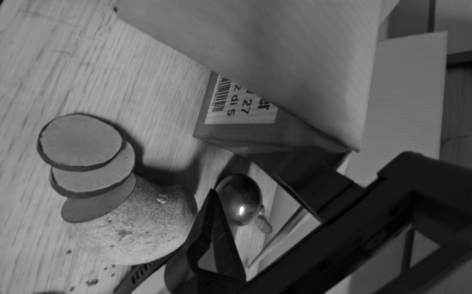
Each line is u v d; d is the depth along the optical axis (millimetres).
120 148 133
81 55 120
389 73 297
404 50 293
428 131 252
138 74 155
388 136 277
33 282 114
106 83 135
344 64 78
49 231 118
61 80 113
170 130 192
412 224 54
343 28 77
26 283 111
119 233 109
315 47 66
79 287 138
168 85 181
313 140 108
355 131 86
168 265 75
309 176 62
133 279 178
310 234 52
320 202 53
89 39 122
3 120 95
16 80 97
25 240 109
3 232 100
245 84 50
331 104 73
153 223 125
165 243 128
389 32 441
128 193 126
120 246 109
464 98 319
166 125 187
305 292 58
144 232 118
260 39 52
